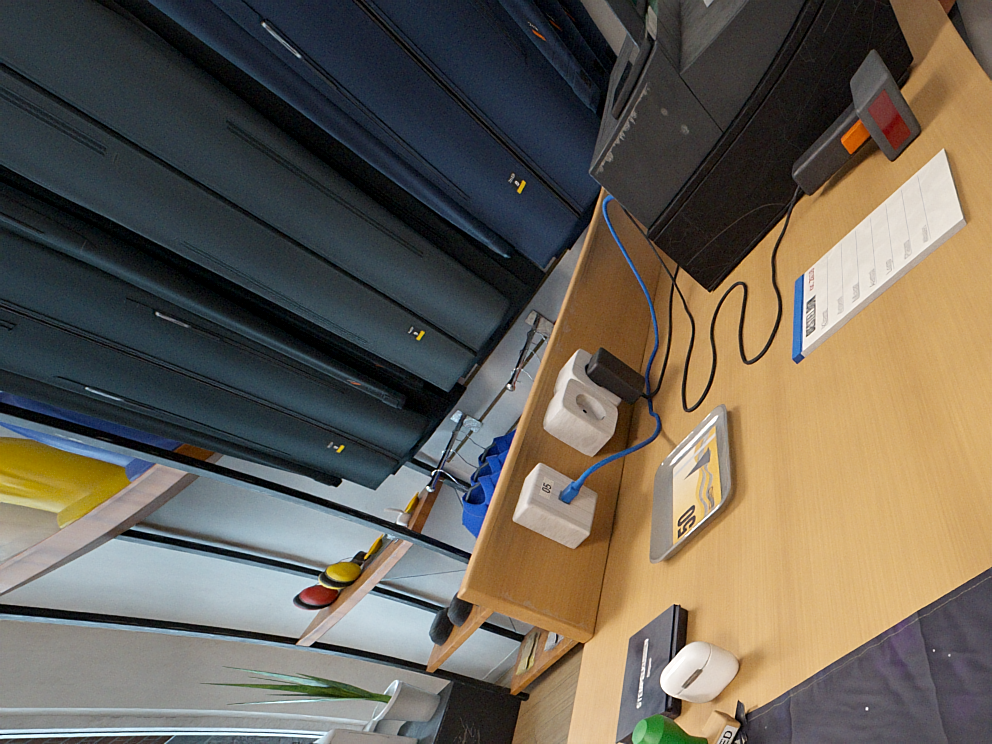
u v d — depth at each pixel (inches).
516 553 24.57
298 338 74.39
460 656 139.78
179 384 73.98
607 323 37.10
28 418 76.34
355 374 72.94
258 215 63.21
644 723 15.04
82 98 60.06
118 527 89.11
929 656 13.50
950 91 25.21
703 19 29.21
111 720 117.44
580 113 57.78
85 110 60.47
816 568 17.69
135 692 117.96
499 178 60.01
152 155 63.05
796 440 21.51
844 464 18.95
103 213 64.56
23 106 60.80
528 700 130.25
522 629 136.12
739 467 23.53
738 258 33.49
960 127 23.33
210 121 59.50
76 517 87.48
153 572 111.34
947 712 12.58
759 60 27.62
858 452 18.72
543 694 126.15
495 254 72.61
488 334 70.82
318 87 57.65
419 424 78.47
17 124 61.46
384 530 88.64
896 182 25.00
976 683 12.42
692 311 35.89
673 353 34.86
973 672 12.58
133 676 118.75
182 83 58.58
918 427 17.27
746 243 32.94
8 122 61.48
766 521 20.60
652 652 20.60
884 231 23.13
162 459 78.97
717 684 17.61
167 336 70.46
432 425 83.04
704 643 17.09
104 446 78.01
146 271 66.92
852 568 16.62
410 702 119.47
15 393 75.51
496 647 139.53
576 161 59.60
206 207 63.12
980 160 21.27
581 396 29.83
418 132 58.26
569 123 57.67
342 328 69.42
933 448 16.46
